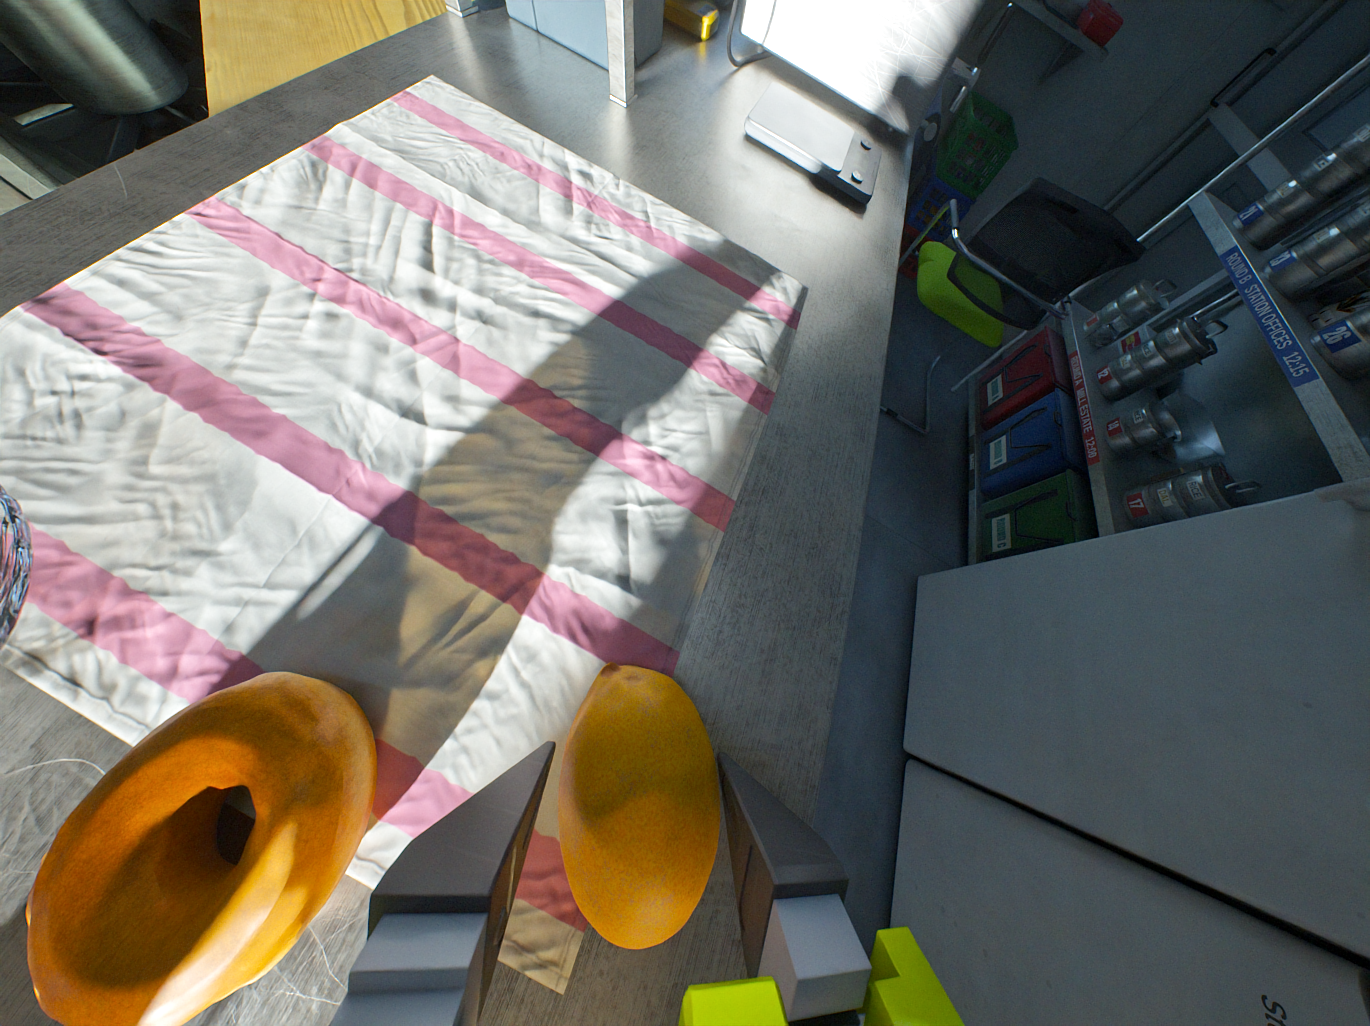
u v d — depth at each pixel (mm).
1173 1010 441
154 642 140
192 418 171
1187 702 524
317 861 111
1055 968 562
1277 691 448
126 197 206
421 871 65
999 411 1411
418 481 189
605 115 354
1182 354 888
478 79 329
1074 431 1113
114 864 98
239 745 112
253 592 154
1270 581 487
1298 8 1096
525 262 259
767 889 83
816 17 437
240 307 198
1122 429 937
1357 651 402
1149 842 508
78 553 143
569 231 281
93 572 143
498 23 374
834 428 273
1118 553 688
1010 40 1422
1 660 127
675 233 310
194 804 112
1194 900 461
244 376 186
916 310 1933
